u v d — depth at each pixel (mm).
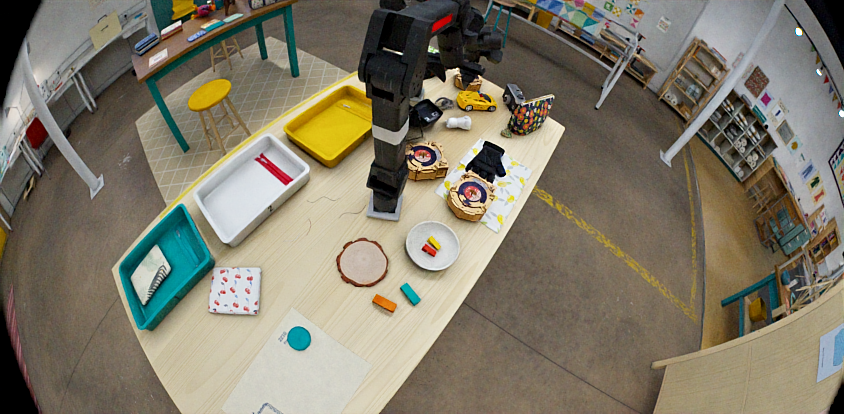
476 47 769
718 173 3076
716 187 2780
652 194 2210
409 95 375
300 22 2859
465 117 870
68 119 1303
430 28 320
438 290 607
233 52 2346
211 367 405
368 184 620
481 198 699
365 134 778
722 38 2343
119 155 1393
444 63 616
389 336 535
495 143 893
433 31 385
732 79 1488
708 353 892
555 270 1592
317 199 673
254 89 2015
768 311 1557
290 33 1789
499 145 892
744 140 2813
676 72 3280
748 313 1315
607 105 2957
